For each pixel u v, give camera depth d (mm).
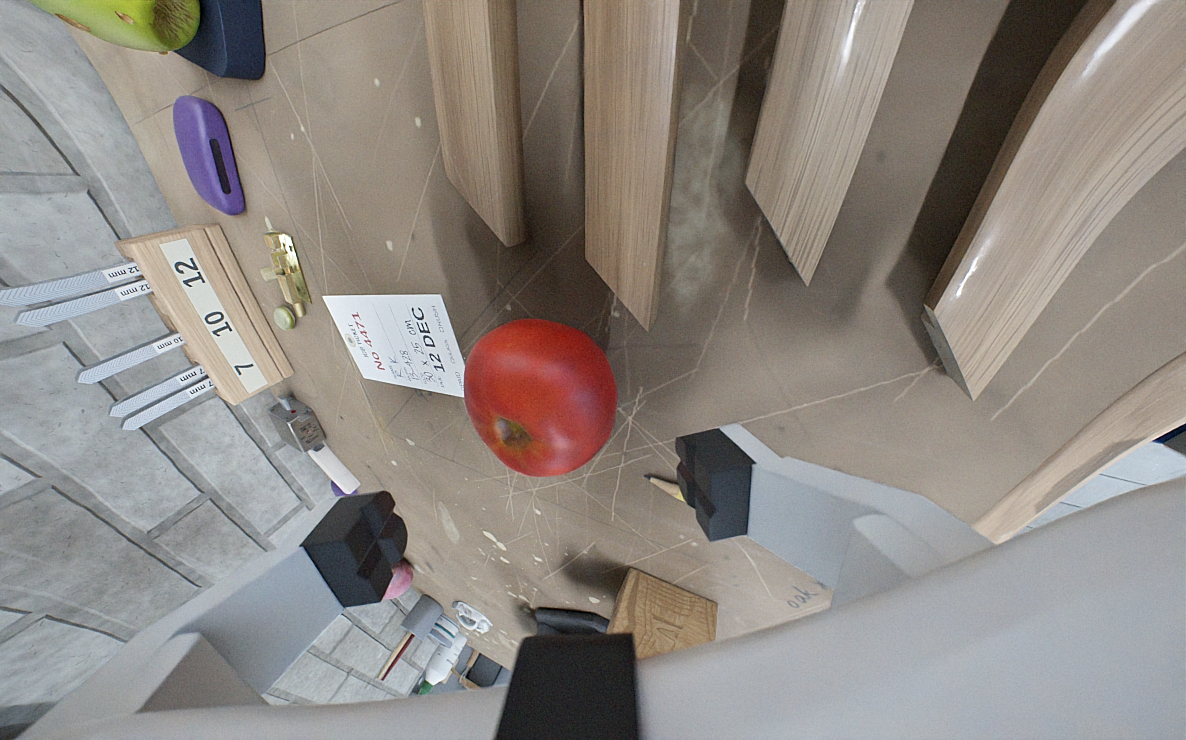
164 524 294
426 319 178
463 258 146
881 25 53
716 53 77
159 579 293
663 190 87
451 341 179
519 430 114
